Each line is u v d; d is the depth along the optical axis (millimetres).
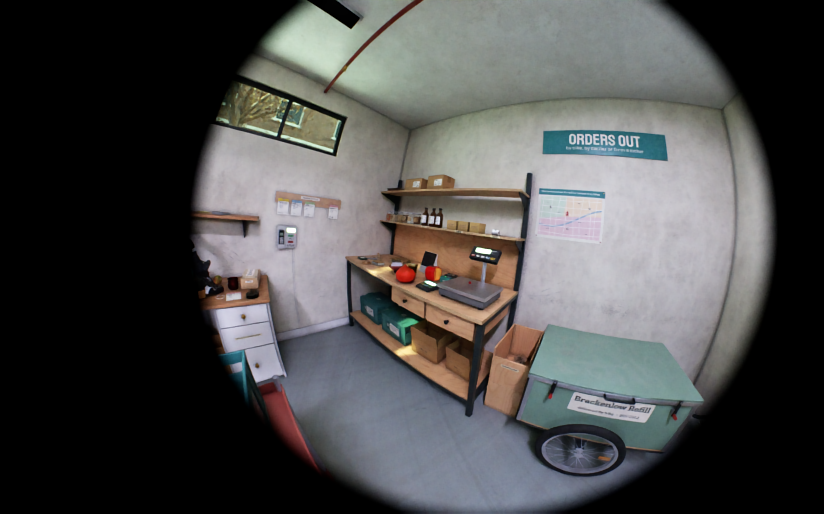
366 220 2036
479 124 1850
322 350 1237
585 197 1353
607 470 410
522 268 1577
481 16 730
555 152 1469
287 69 848
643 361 727
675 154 981
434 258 1730
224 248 701
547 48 917
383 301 1895
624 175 1202
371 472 427
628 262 1172
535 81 1290
